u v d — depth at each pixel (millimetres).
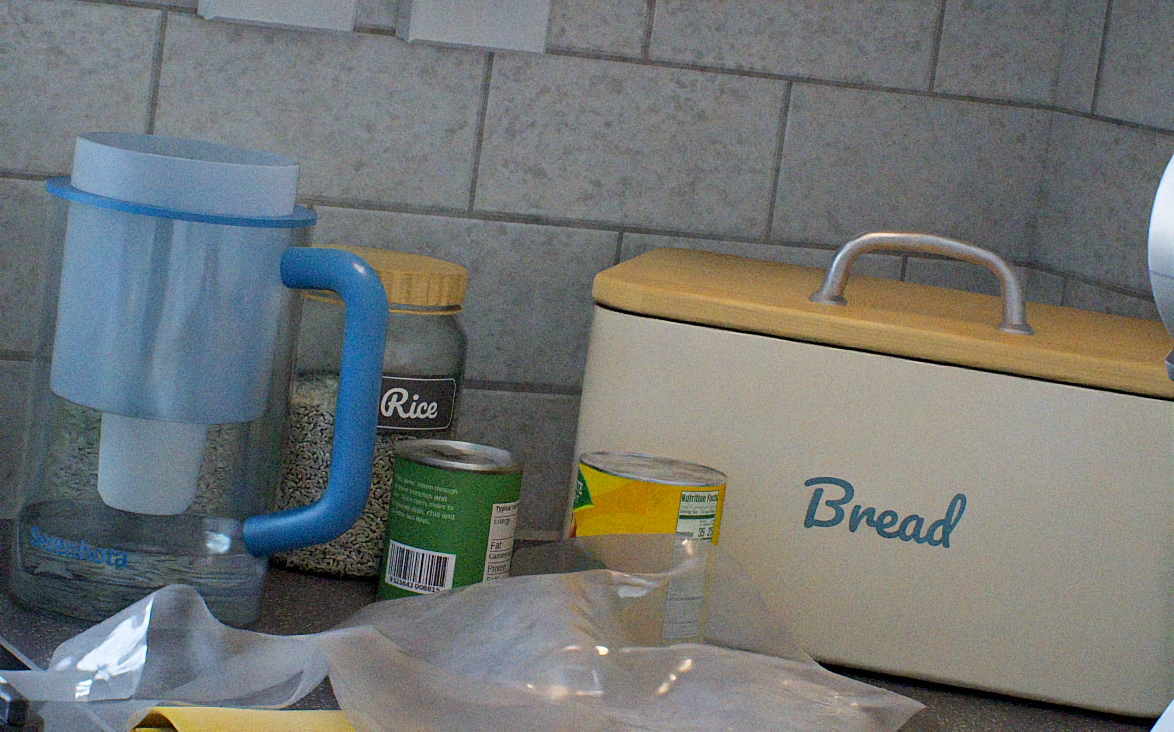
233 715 1485
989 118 2183
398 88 1999
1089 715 1819
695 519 1756
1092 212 2159
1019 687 1813
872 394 1812
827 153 2135
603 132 2063
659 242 2093
